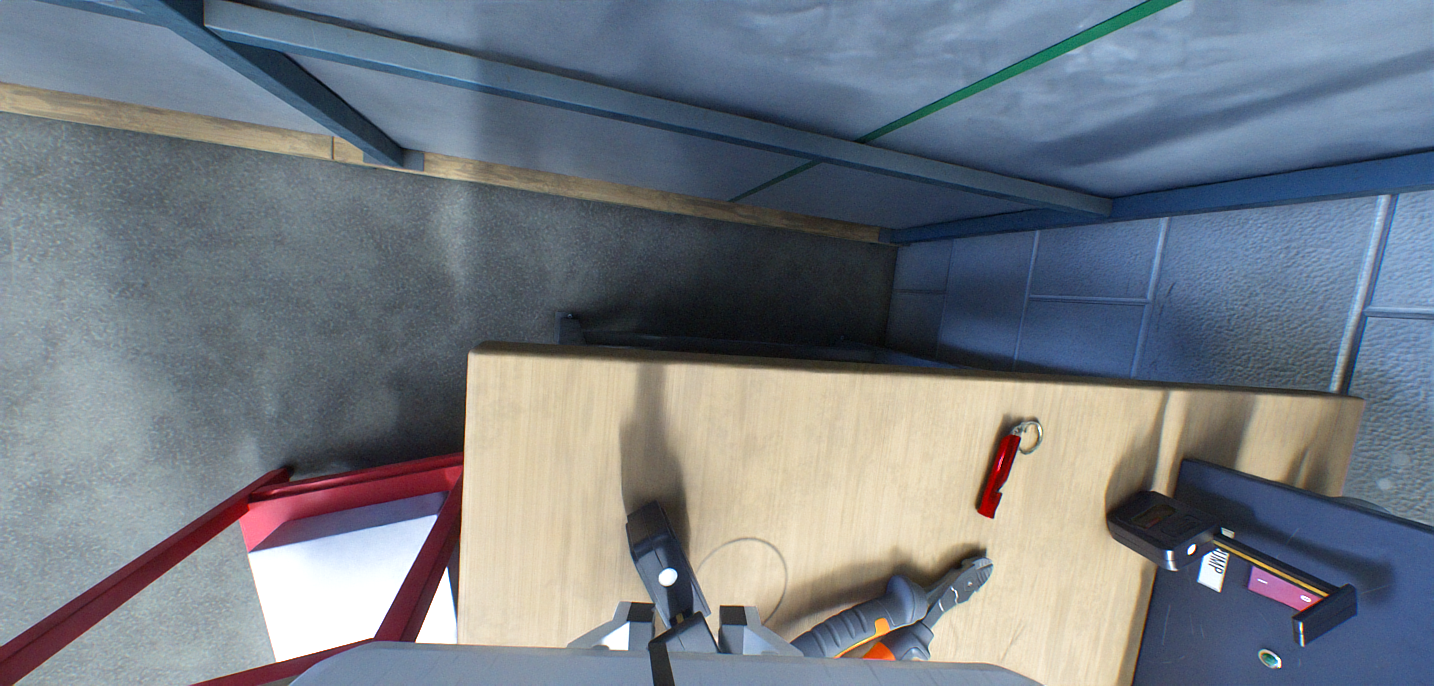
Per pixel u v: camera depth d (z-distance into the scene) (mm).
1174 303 698
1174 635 398
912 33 362
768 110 538
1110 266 783
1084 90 422
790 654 148
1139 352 740
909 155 609
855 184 822
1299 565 334
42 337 816
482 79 460
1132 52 358
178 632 933
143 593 908
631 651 134
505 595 250
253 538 820
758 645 158
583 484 254
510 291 1023
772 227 1135
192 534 693
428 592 526
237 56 443
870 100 486
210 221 860
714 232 1138
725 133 536
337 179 907
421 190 949
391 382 981
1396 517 303
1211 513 380
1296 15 301
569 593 260
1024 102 456
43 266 804
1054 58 376
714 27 381
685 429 267
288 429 940
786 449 288
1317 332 565
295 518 835
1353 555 312
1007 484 347
